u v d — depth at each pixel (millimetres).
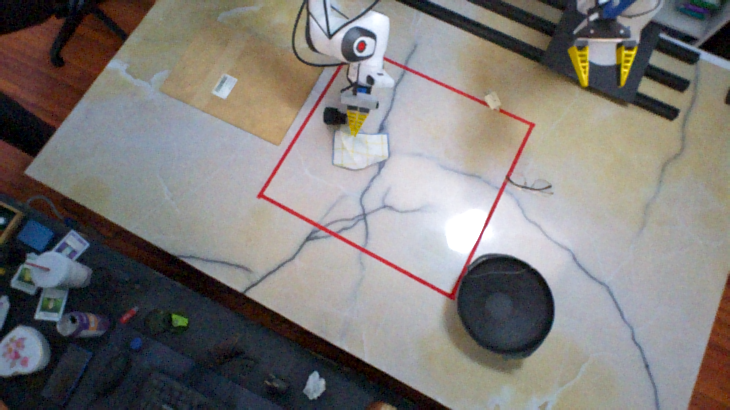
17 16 1775
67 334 1175
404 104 1394
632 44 904
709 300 1235
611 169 1338
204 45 1445
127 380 1285
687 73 1425
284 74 1417
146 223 1291
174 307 1343
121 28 2361
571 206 1307
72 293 1354
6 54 2436
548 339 1207
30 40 2459
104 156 1346
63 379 1280
